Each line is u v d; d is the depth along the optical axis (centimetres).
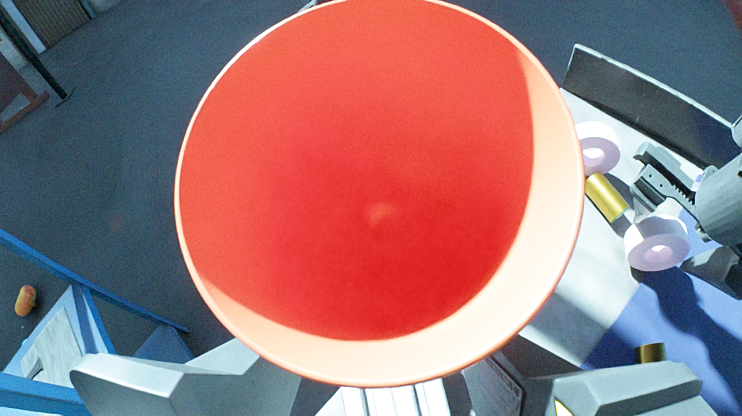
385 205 15.4
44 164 198.9
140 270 130.4
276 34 7.1
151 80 230.2
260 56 7.4
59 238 149.8
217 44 241.9
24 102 307.1
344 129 12.2
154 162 169.5
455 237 13.3
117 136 193.7
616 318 26.5
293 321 7.8
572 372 6.3
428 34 7.6
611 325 26.2
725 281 17.0
